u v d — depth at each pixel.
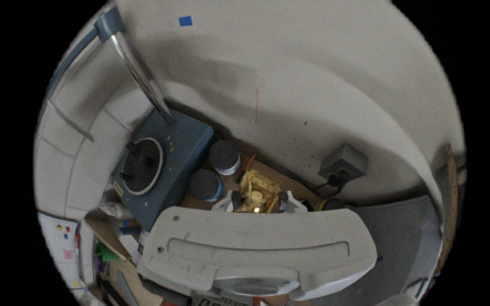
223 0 0.083
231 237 0.095
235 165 0.427
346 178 0.236
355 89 0.133
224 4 0.090
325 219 0.103
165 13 0.101
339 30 0.074
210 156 0.408
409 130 0.101
